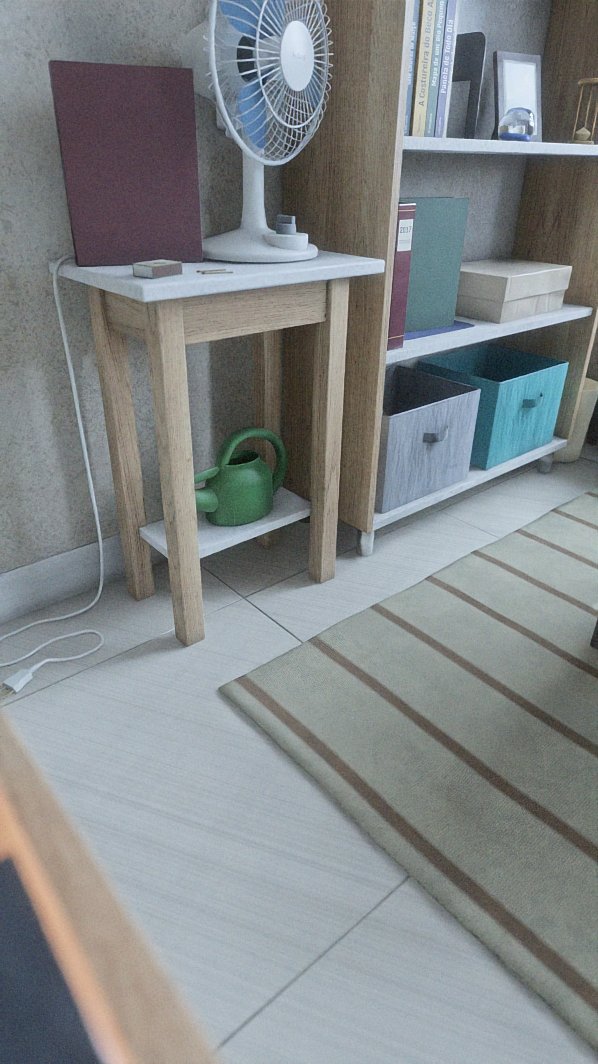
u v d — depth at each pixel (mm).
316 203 1205
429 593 1323
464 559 1438
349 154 1113
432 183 1490
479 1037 660
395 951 731
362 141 1085
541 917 759
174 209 965
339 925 754
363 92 1054
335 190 1161
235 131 926
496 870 809
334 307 1094
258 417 1344
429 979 706
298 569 1407
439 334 1376
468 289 1499
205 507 1201
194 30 965
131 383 1107
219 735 1000
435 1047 652
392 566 1423
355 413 1297
